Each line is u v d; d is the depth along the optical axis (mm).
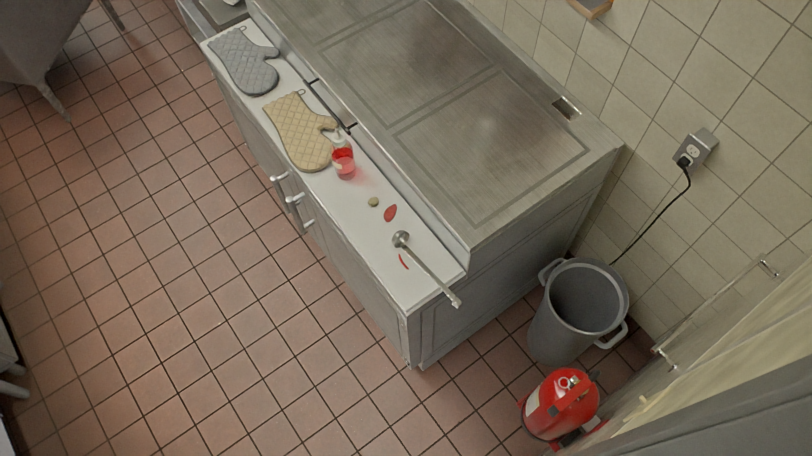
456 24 1710
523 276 2000
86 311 2392
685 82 1362
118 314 2386
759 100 1221
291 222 2578
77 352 2313
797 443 416
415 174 1474
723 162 1402
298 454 2137
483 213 1422
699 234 1624
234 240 2539
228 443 2155
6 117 2858
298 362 2293
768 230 1401
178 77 2965
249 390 2244
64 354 2309
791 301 833
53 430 2175
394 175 1565
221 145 2769
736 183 1404
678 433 583
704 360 970
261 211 2604
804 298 767
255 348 2319
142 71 2986
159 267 2482
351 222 1571
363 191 1615
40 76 2575
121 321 2372
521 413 1685
